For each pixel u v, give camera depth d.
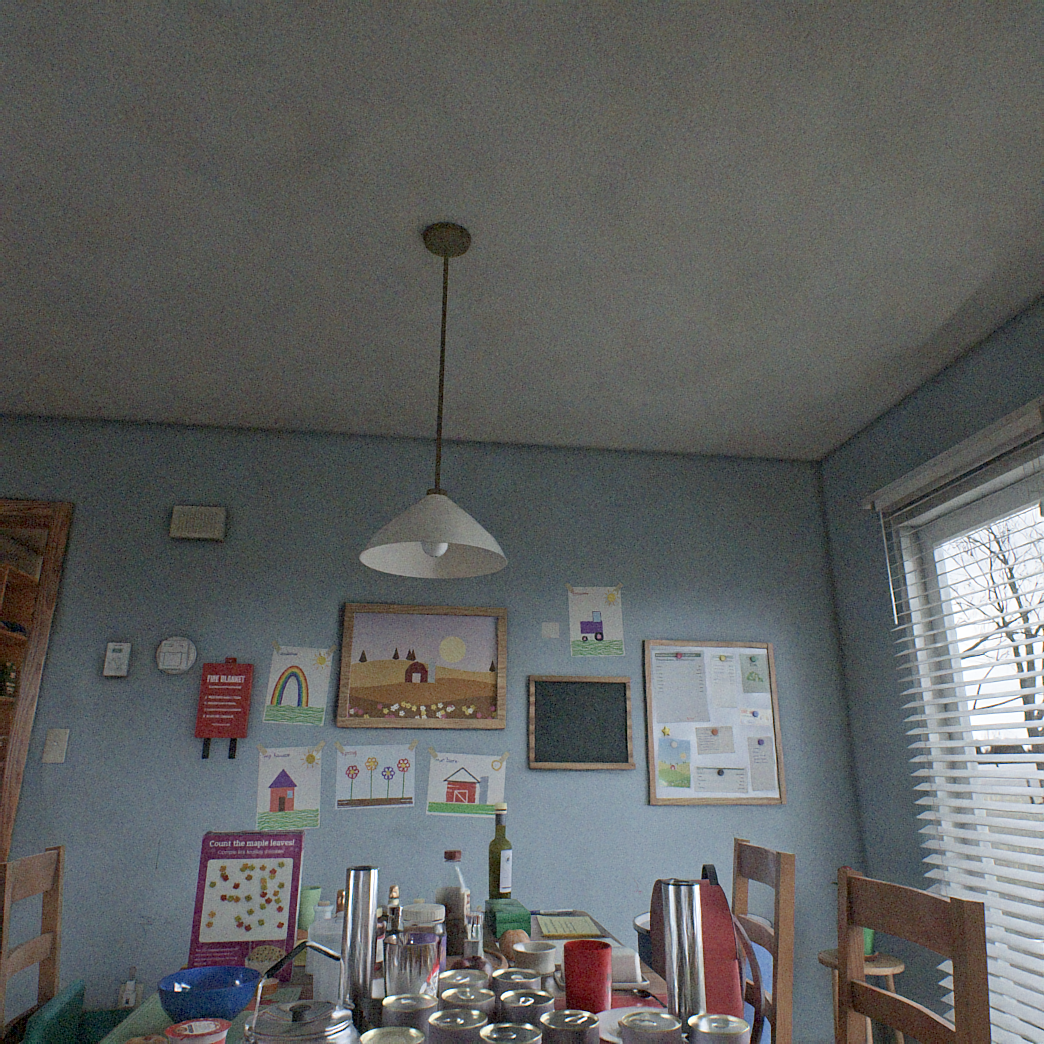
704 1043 0.928
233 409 2.941
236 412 2.966
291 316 2.324
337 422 3.050
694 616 3.138
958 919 1.173
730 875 2.864
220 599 2.897
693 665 3.067
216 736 2.718
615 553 3.170
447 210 1.874
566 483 3.230
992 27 1.403
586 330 2.393
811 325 2.361
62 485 2.938
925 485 2.561
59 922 1.821
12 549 4.680
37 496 2.914
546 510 3.182
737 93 1.544
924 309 2.276
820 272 2.106
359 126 1.627
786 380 2.701
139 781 2.681
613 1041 1.094
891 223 1.914
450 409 2.934
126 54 1.463
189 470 3.023
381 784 2.787
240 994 1.185
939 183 1.781
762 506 3.326
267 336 2.434
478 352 2.524
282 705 2.818
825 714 3.095
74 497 2.932
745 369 2.627
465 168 1.742
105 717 2.725
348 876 1.169
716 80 1.514
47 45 1.446
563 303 2.253
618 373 2.657
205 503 2.994
